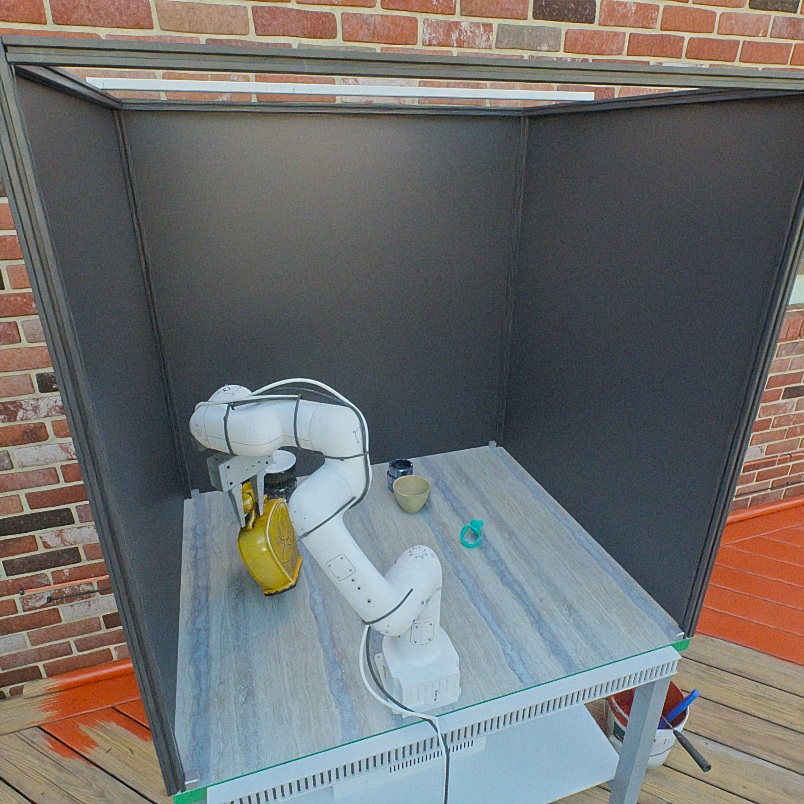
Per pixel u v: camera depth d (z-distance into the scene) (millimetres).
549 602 1222
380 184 1421
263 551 1105
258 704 1000
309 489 853
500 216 1553
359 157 1380
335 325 1528
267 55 526
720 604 2188
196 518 1493
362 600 840
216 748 927
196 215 1319
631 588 1260
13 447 1536
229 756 915
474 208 1521
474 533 1437
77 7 1223
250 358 1491
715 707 1790
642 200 1112
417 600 872
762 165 865
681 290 1047
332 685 1035
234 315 1435
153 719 790
